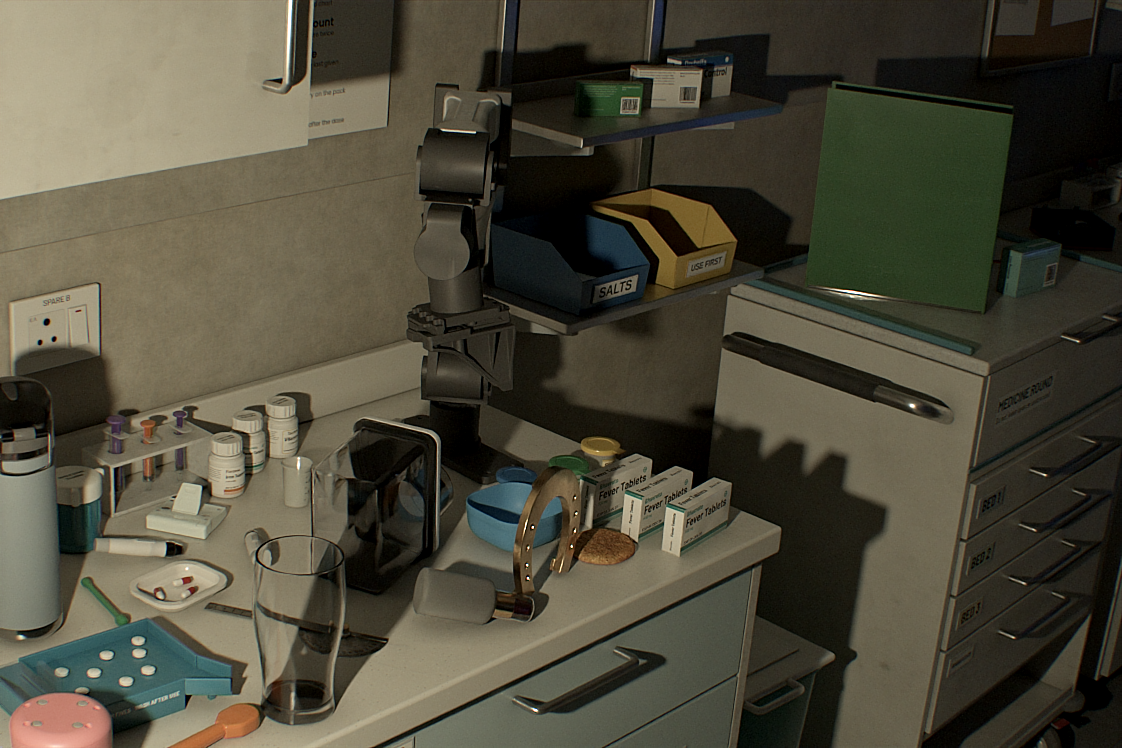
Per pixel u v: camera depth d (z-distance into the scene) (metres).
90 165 1.558
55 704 1.432
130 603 1.795
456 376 2.143
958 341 2.589
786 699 2.486
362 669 1.715
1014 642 2.913
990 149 2.637
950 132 2.644
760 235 2.989
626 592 1.913
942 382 2.566
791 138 2.975
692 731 2.124
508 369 1.939
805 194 3.058
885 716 2.763
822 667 2.825
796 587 2.825
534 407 2.664
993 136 2.629
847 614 2.770
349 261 2.287
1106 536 3.148
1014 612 2.870
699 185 2.816
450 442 2.194
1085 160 3.907
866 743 2.799
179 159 1.632
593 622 1.859
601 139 2.265
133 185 1.992
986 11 3.366
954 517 2.602
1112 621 3.399
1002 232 3.160
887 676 2.744
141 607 1.789
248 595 1.835
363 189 2.268
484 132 1.886
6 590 1.666
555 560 1.932
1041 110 3.666
